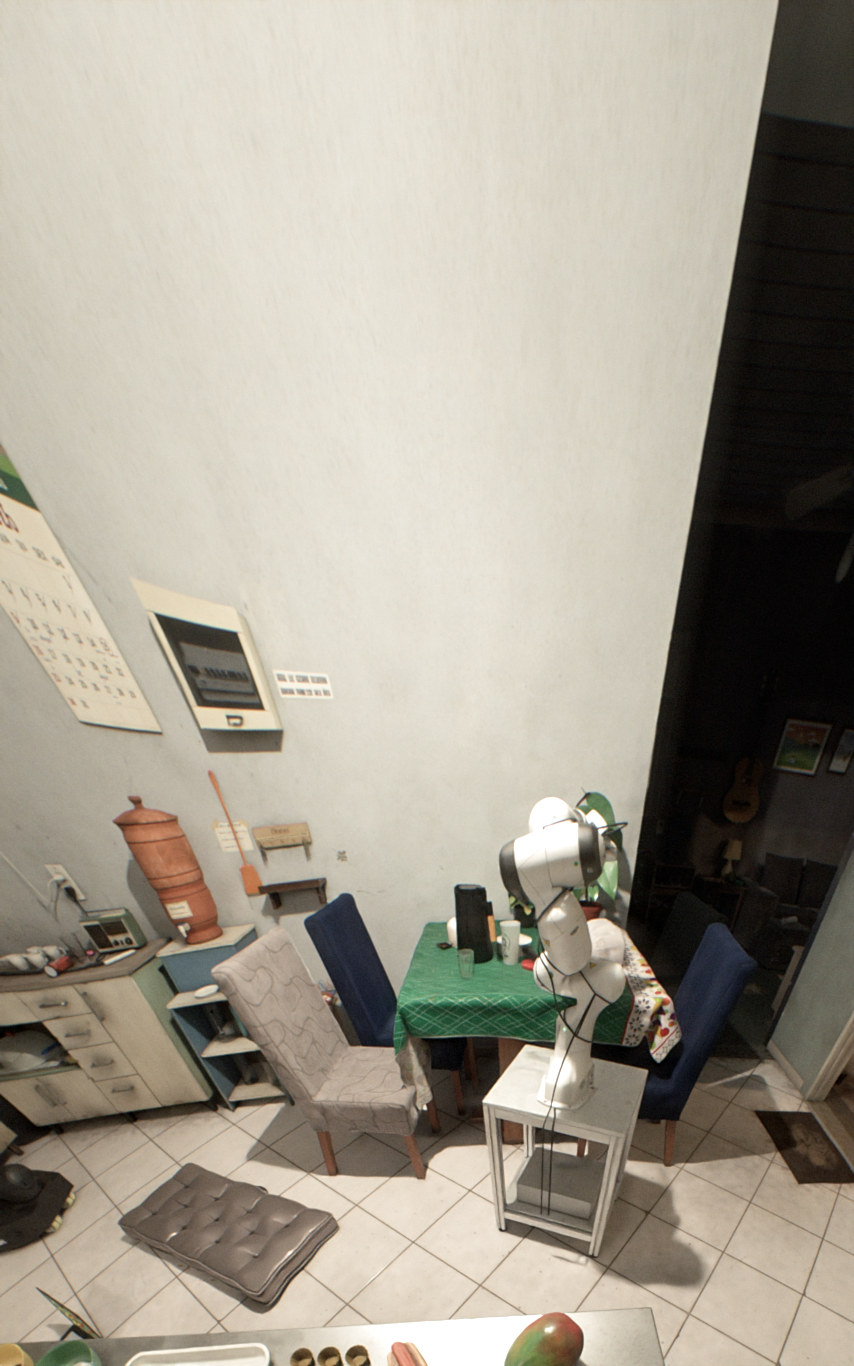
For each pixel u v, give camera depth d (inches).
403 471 37.61
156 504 38.50
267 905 67.30
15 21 32.06
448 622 42.98
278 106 32.36
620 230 34.15
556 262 34.34
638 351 35.98
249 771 51.15
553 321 35.16
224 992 46.38
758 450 77.28
